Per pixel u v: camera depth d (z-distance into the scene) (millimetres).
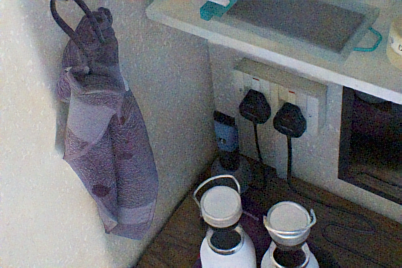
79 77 708
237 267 868
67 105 835
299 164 1180
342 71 734
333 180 1153
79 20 802
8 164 777
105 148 805
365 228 1111
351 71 733
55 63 789
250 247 885
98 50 727
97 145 800
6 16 699
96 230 994
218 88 1172
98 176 831
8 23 704
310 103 1002
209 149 1251
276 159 1180
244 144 1239
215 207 818
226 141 1115
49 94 799
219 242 939
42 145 819
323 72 745
